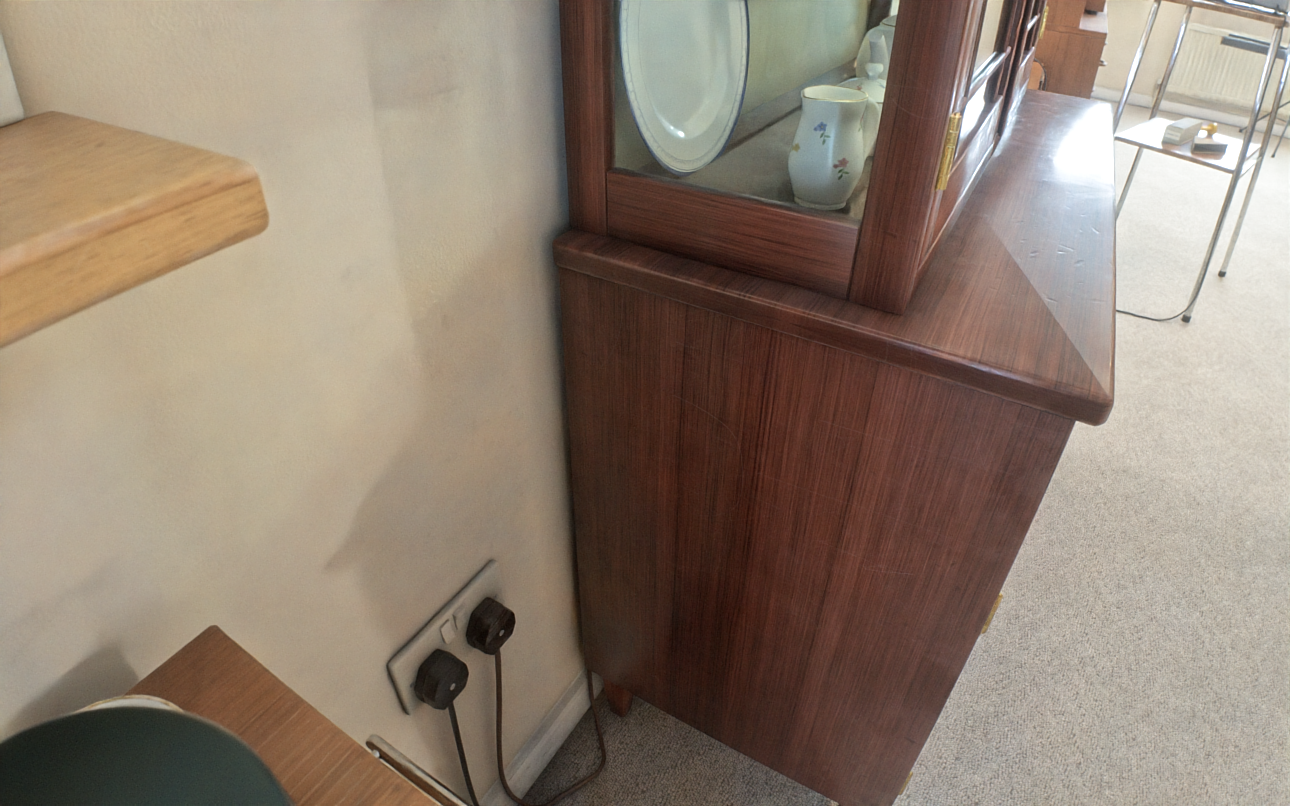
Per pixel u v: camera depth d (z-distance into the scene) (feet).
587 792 3.079
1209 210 9.651
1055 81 8.184
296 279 1.402
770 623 2.341
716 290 1.780
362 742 1.997
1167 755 3.141
